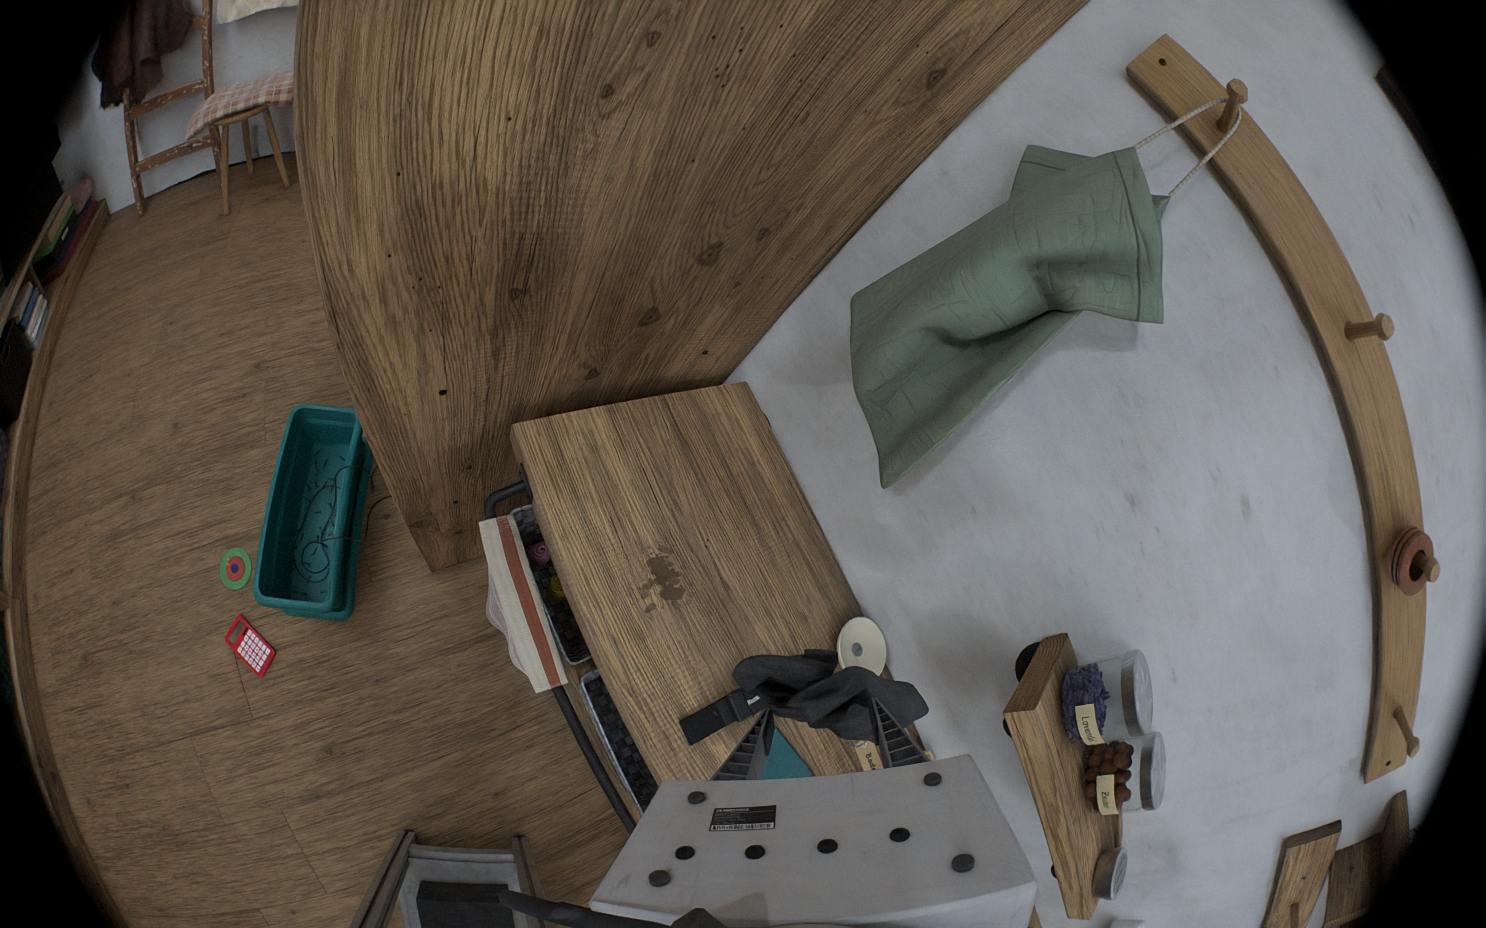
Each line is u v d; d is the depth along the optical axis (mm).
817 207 424
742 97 261
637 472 549
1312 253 123
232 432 742
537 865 774
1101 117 245
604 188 294
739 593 551
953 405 370
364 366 315
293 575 747
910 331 390
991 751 507
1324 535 163
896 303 430
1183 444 282
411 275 268
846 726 241
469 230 265
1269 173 130
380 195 195
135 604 410
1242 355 217
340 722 691
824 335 586
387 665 814
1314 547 173
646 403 598
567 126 228
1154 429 303
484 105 184
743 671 212
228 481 704
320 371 954
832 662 214
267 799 485
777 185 370
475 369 415
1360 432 116
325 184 162
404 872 495
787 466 681
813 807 119
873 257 495
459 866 597
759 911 77
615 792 406
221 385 744
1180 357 268
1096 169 232
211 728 463
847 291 538
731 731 468
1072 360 354
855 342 492
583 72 196
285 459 729
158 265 599
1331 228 100
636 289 432
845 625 585
